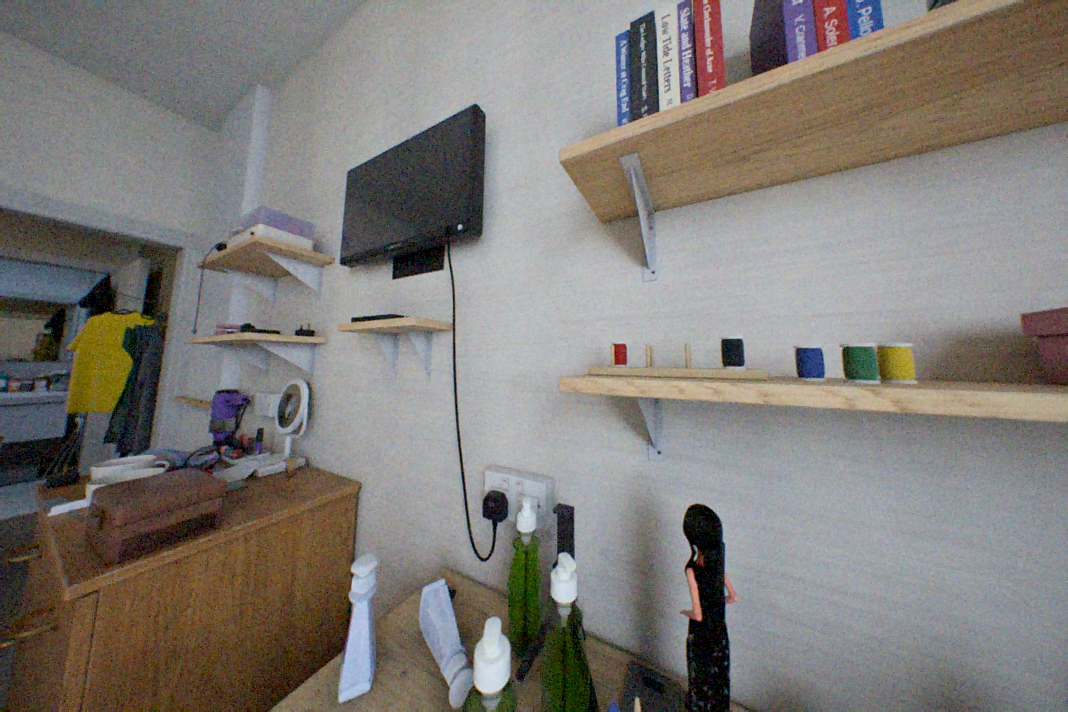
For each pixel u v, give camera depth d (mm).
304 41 1294
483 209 747
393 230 794
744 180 445
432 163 744
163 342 1720
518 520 501
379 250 817
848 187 417
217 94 1555
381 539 807
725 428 458
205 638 583
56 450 3126
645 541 496
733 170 422
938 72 278
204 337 1007
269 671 665
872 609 367
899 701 350
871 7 285
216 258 1033
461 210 677
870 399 240
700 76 371
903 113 324
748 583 427
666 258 525
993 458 335
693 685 326
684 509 474
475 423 692
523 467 620
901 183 392
